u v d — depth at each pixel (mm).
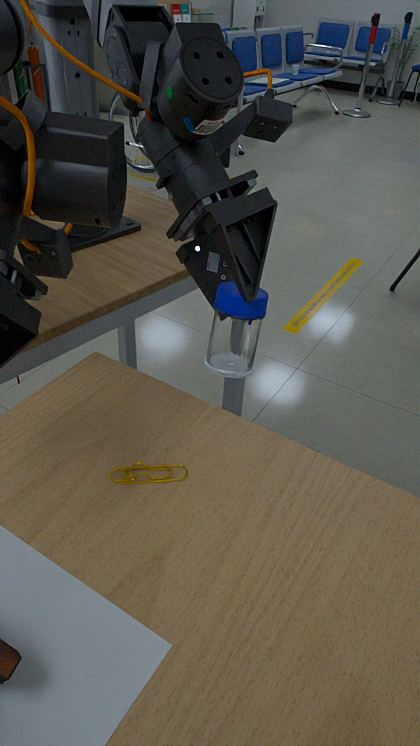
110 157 351
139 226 896
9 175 366
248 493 501
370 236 3091
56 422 566
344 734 344
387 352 2121
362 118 5805
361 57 6673
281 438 564
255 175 485
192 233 517
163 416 582
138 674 367
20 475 505
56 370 1919
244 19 6916
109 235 857
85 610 402
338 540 464
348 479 522
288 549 454
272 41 5105
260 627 398
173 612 404
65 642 382
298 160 4320
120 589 417
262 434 567
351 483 518
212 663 376
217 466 527
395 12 6515
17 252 810
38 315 389
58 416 574
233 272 480
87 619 396
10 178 366
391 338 2207
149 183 3662
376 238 3071
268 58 5102
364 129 5368
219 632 394
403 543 465
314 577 434
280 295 2459
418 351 2138
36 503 480
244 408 1802
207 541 456
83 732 337
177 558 442
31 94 355
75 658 373
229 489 504
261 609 410
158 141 491
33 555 437
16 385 1839
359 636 397
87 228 829
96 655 376
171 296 800
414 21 6458
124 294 722
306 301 2425
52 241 469
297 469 529
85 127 349
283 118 540
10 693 353
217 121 454
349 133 5191
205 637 390
